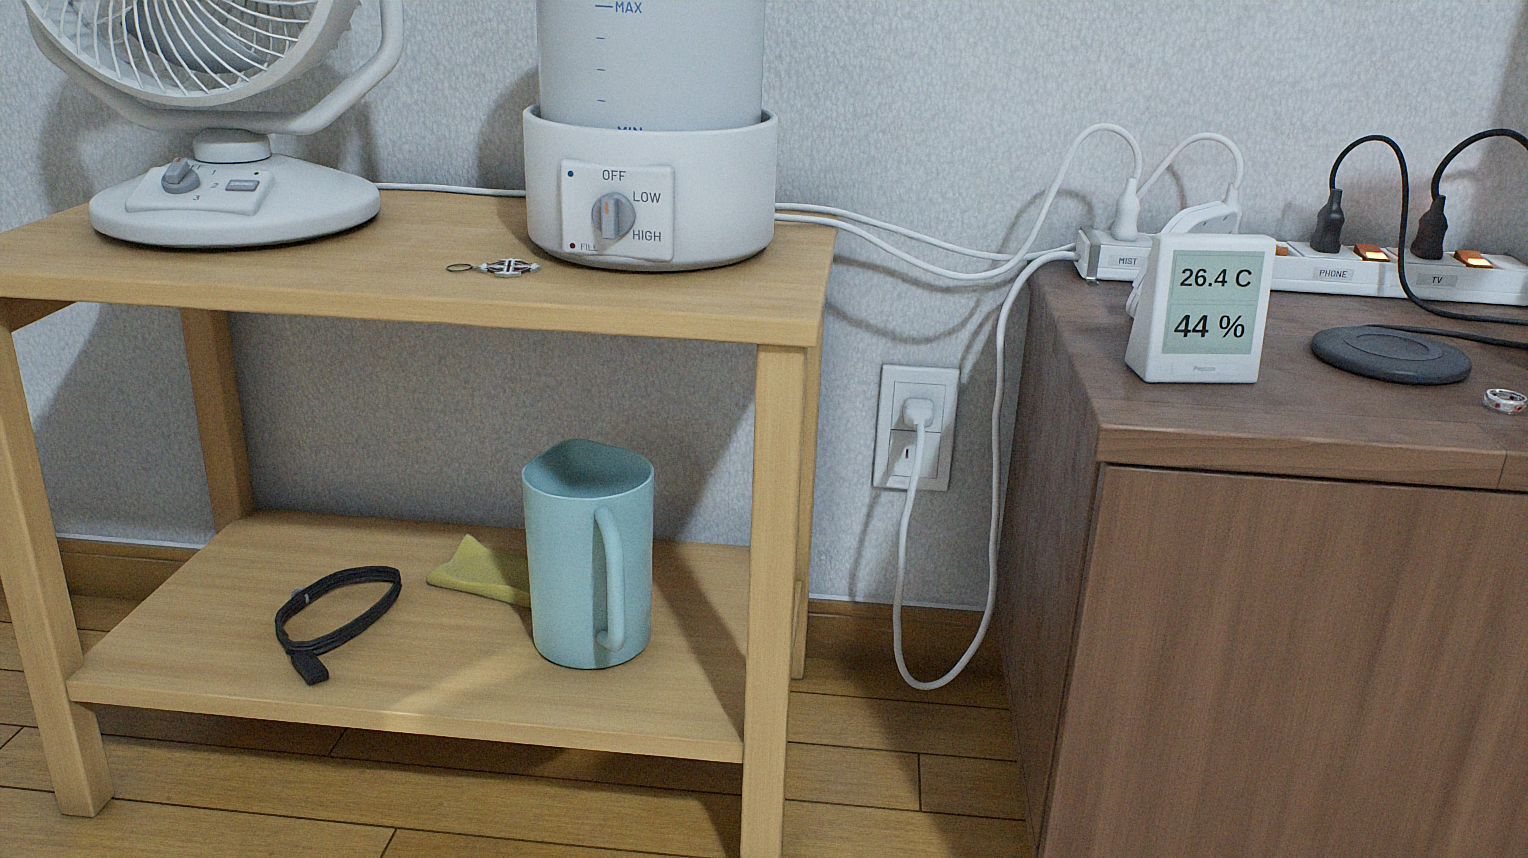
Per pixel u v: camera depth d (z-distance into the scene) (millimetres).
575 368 1103
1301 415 685
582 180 768
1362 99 950
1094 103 970
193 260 793
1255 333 720
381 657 939
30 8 769
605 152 759
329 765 1012
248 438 1163
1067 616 750
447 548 1105
